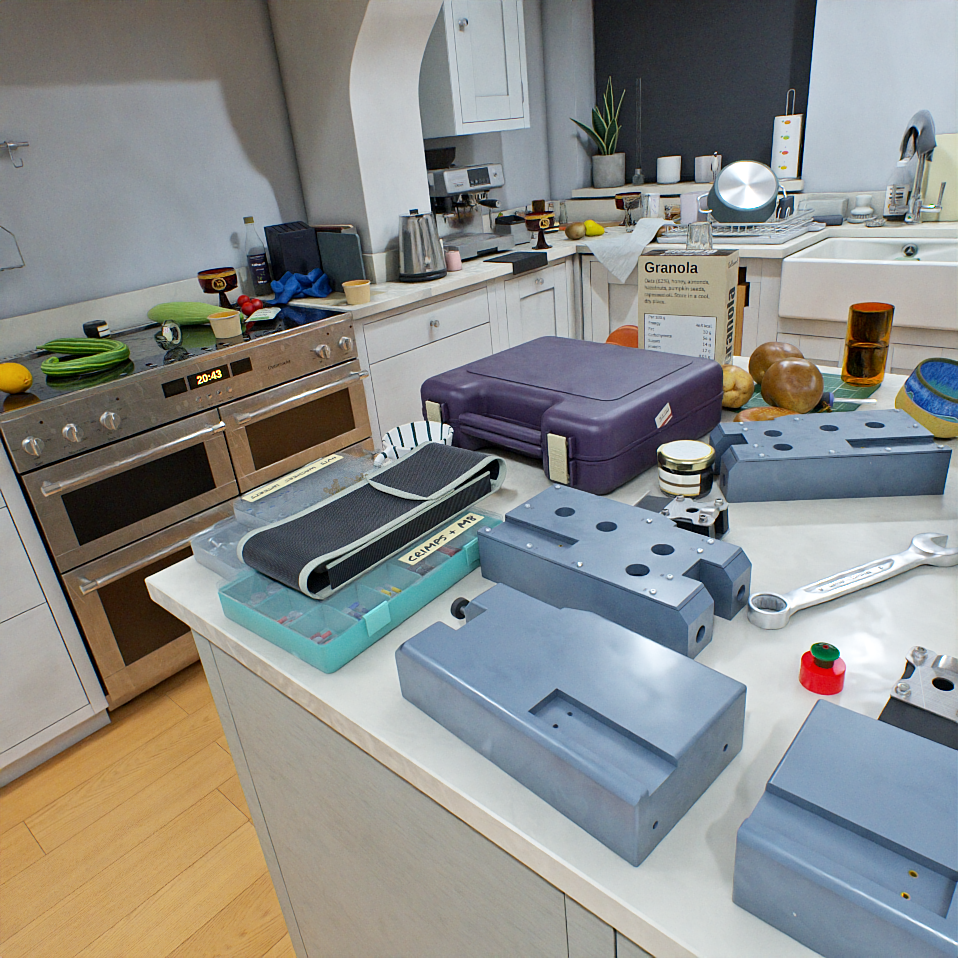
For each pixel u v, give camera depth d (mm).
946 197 2596
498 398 1073
